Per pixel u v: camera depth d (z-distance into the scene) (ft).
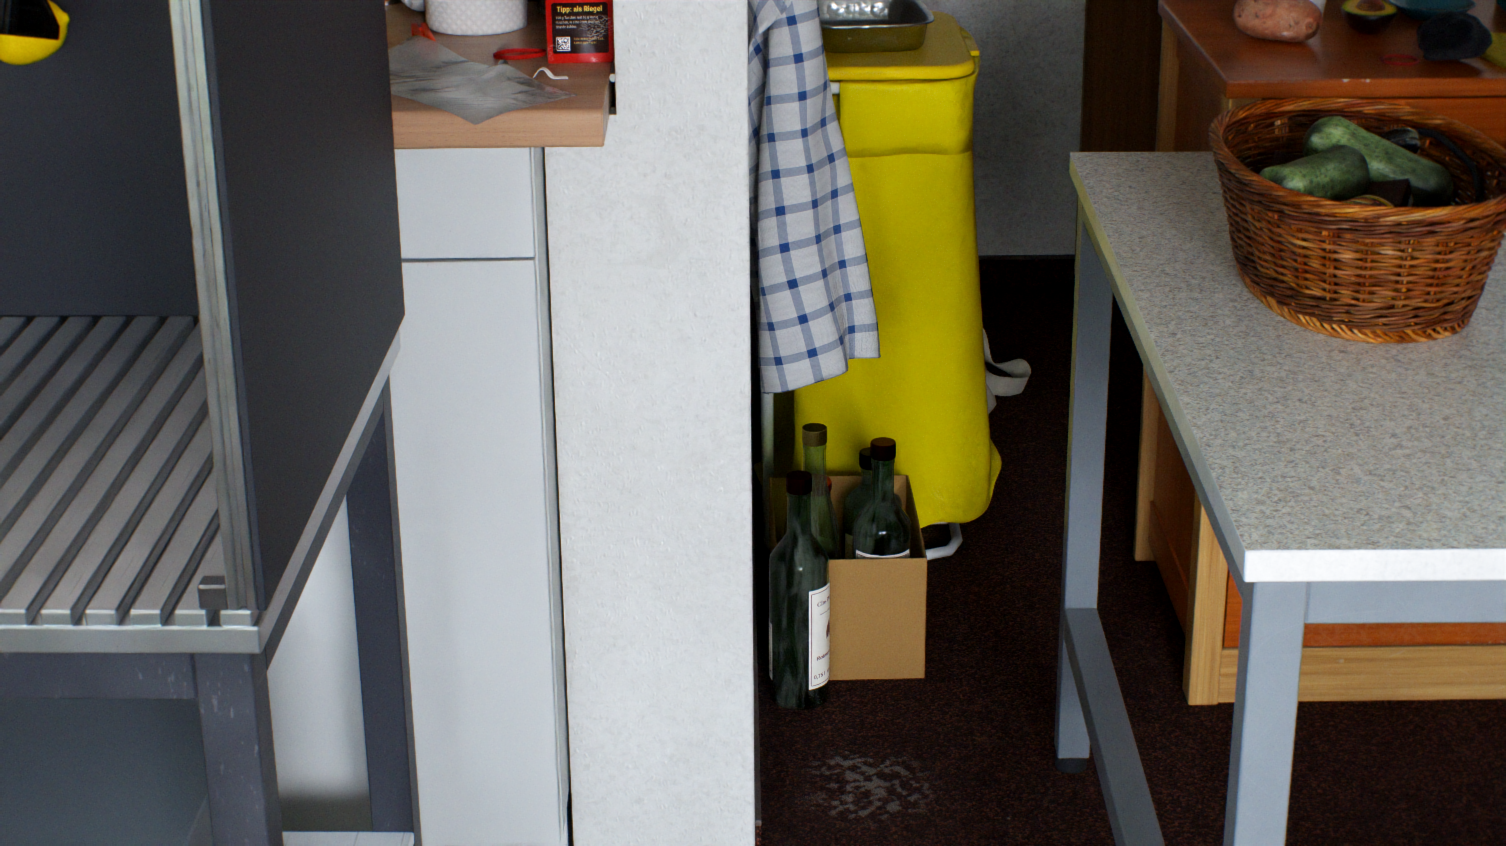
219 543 5.556
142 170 6.898
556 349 7.939
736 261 7.831
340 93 6.055
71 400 6.423
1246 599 5.561
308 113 5.663
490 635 7.929
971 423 10.936
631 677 8.397
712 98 7.627
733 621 8.319
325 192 5.866
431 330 7.528
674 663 8.378
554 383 7.984
